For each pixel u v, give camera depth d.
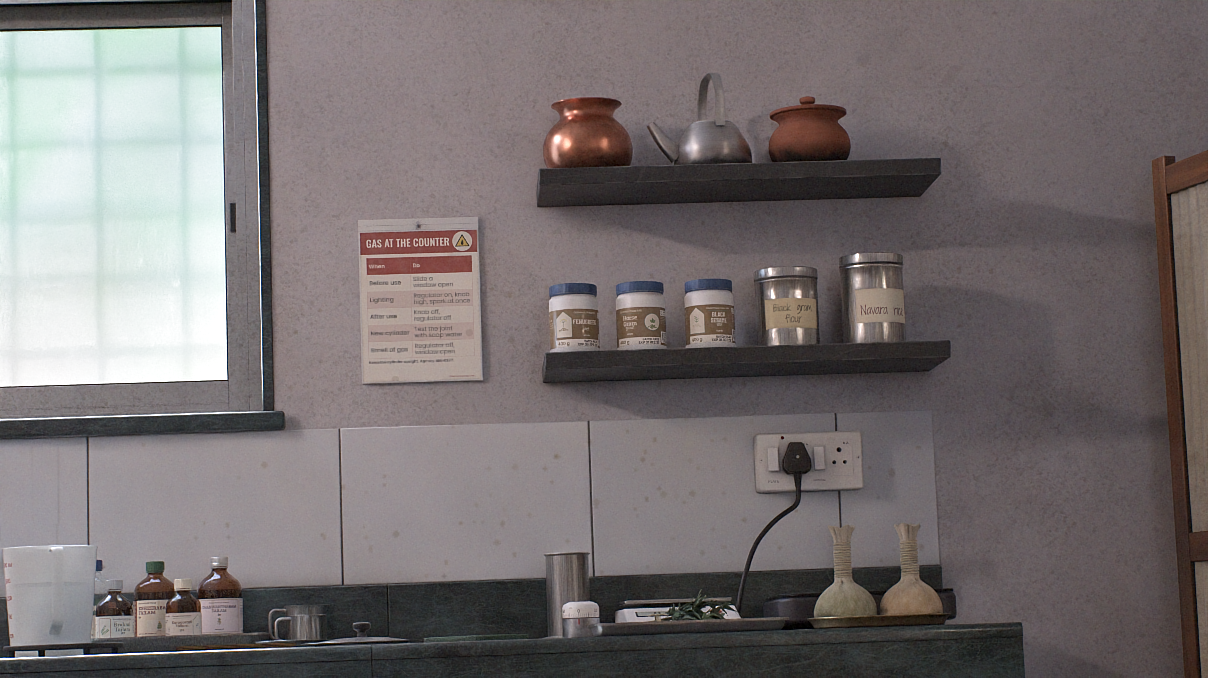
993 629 3.895
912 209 4.674
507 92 4.670
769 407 4.618
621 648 3.868
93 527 4.538
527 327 4.618
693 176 4.441
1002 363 4.646
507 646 3.861
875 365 4.508
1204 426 4.399
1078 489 4.623
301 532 4.552
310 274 4.613
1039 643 4.585
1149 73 4.725
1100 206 4.690
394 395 4.592
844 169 4.454
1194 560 4.416
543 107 4.669
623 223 4.649
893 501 4.604
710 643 3.874
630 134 4.670
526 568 4.561
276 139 4.641
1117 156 4.703
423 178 4.644
